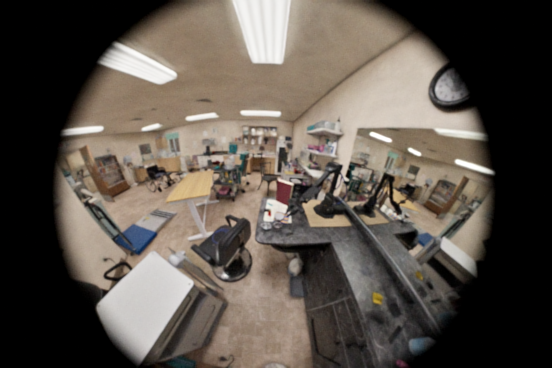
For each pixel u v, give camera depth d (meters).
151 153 3.569
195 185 1.419
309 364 0.332
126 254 0.807
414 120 0.276
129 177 2.616
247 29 0.285
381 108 0.461
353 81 0.641
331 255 0.577
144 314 0.166
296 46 0.457
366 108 0.593
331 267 0.547
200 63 0.573
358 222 0.706
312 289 0.714
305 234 0.660
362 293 0.309
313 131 1.226
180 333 0.246
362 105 0.626
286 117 3.207
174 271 0.385
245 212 2.236
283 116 3.104
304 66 0.696
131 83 0.424
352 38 0.270
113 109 0.627
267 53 0.511
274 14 0.194
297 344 0.492
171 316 0.211
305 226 0.727
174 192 1.182
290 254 1.087
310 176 1.662
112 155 1.694
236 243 0.765
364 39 0.243
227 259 0.699
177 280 0.352
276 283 1.053
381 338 0.133
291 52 0.530
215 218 1.966
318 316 0.509
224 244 0.648
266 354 0.417
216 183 2.305
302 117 2.581
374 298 0.271
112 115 0.747
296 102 1.767
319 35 0.322
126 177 2.479
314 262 0.897
